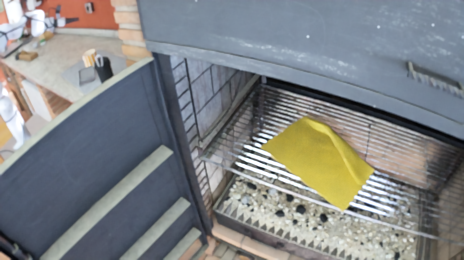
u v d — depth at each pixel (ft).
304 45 1.162
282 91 3.401
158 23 1.484
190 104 2.485
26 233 1.163
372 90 1.243
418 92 0.996
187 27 1.408
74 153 1.409
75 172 1.455
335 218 3.100
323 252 2.872
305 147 2.654
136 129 1.827
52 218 1.354
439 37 0.792
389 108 1.131
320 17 1.034
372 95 1.141
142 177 1.876
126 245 2.161
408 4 0.791
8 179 0.999
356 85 1.276
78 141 1.412
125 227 2.074
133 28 1.727
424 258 2.530
